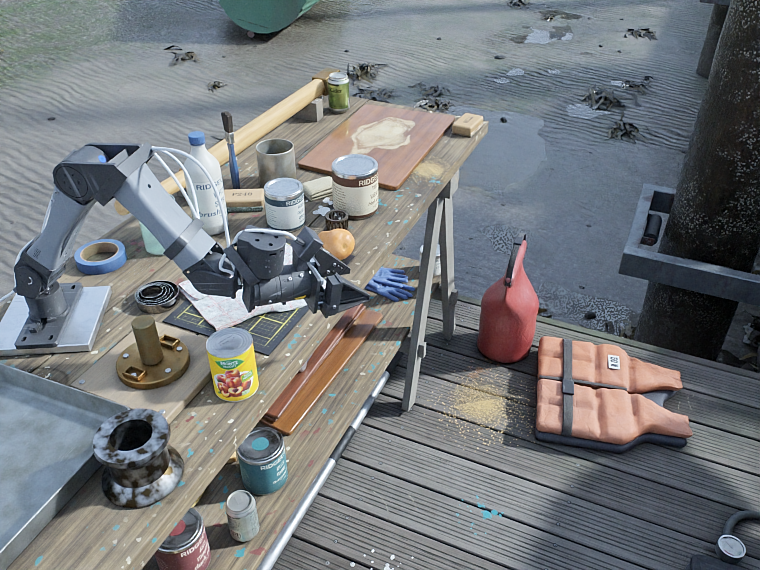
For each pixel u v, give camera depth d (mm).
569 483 2022
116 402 1148
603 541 1868
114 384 1181
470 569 1799
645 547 1855
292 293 1148
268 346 1286
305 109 2120
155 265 1500
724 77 2737
